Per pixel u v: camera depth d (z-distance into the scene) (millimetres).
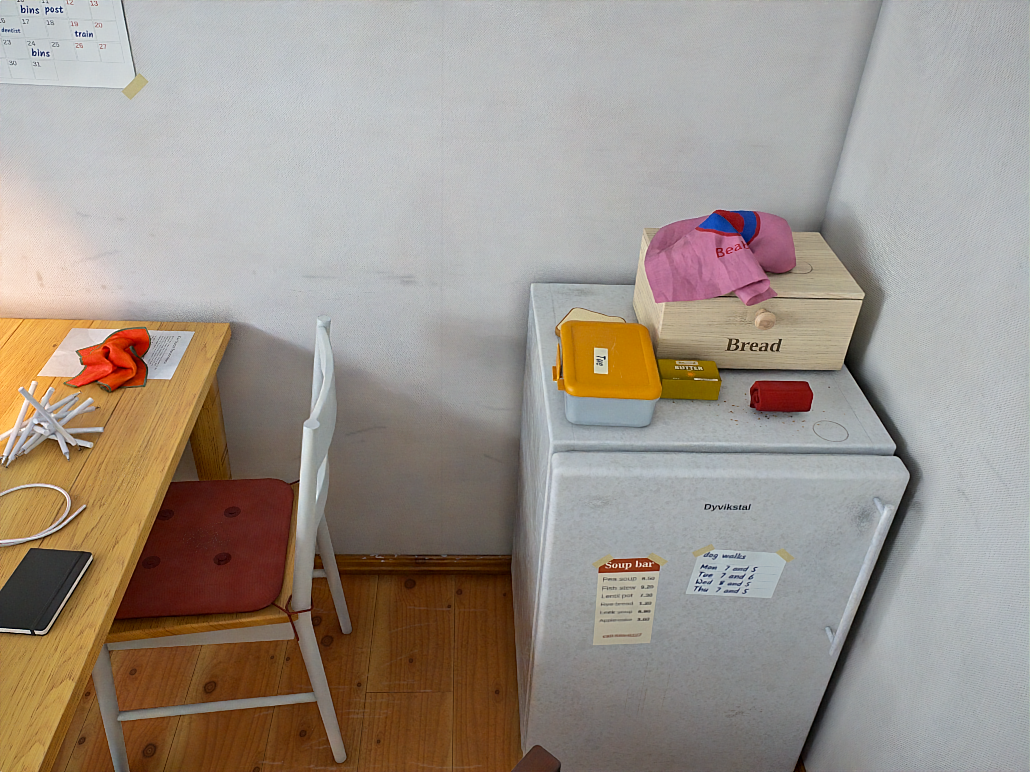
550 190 1701
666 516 1380
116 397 1586
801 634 1556
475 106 1603
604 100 1607
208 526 1691
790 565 1455
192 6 1488
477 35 1534
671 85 1598
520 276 1804
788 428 1427
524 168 1674
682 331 1492
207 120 1597
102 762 1809
